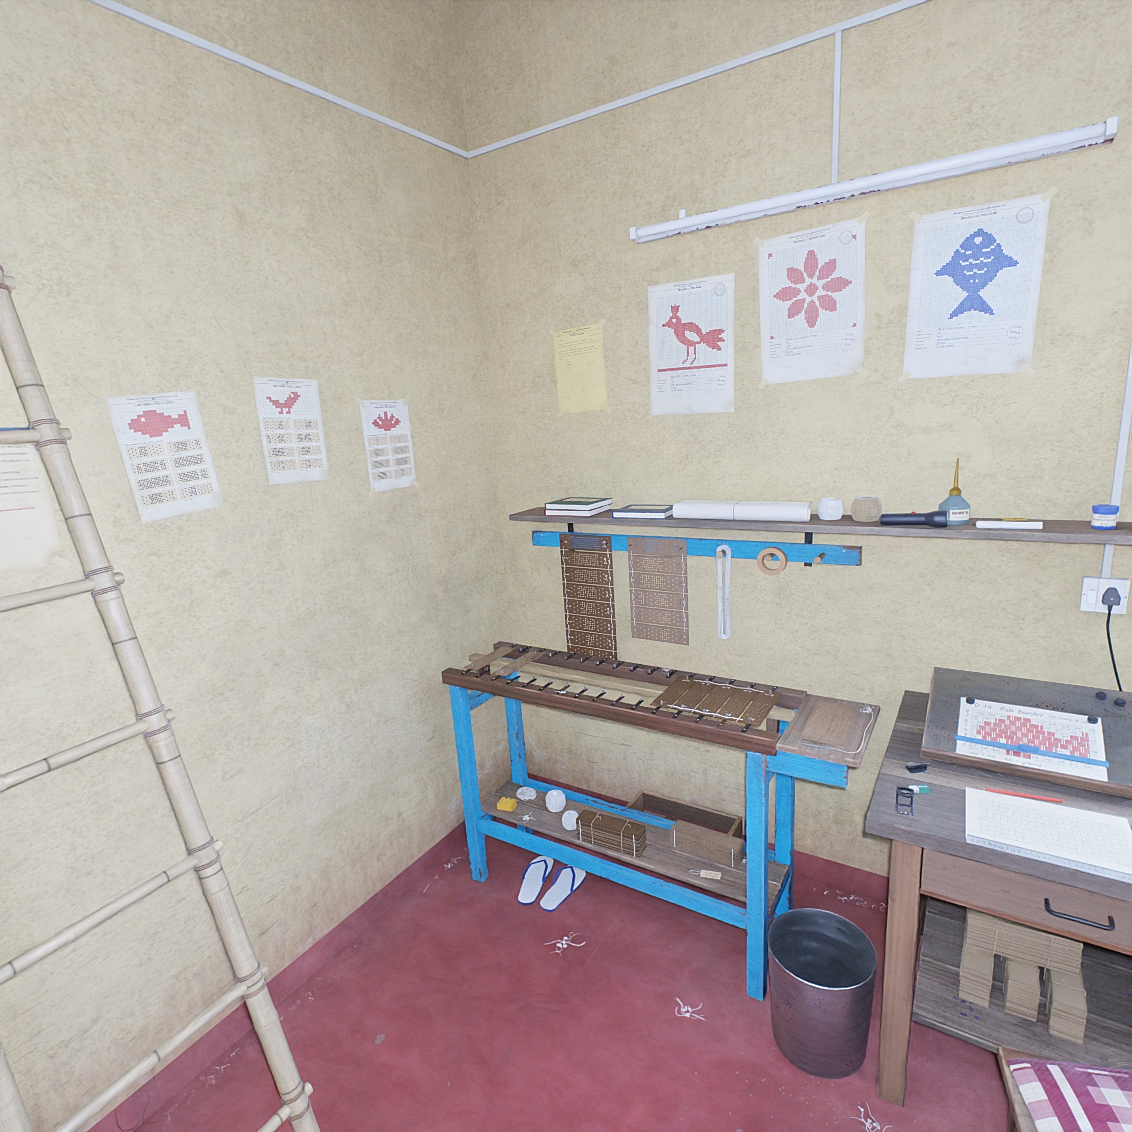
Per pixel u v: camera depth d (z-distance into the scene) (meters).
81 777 1.529
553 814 2.422
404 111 2.187
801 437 2.056
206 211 1.674
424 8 2.227
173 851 1.721
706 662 2.418
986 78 1.625
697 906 1.980
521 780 2.662
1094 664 1.790
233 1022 1.902
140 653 1.335
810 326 1.965
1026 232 1.652
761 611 2.260
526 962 2.119
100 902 1.583
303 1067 1.822
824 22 1.774
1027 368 1.715
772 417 2.088
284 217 1.854
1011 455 1.779
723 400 2.157
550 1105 1.677
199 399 1.693
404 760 2.404
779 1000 1.724
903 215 1.781
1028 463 1.763
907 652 2.039
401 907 2.396
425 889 2.476
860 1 1.722
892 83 1.727
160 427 1.617
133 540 1.586
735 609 2.309
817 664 2.199
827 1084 1.682
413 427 2.323
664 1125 1.613
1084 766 1.504
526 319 2.482
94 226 1.472
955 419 1.828
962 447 1.835
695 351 2.168
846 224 1.855
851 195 1.810
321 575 2.044
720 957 2.087
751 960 1.909
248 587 1.844
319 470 2.006
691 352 2.176
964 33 1.627
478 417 2.611
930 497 1.905
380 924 2.321
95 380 1.495
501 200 2.420
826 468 2.038
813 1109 1.626
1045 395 1.710
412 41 2.194
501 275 2.495
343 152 2.001
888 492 1.961
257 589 1.867
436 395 2.407
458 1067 1.792
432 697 2.505
